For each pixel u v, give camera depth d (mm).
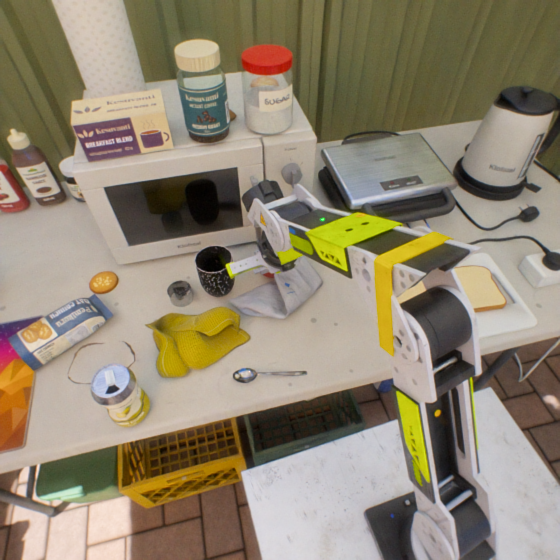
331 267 403
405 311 328
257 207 537
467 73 1305
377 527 542
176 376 696
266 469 604
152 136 677
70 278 854
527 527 555
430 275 357
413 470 414
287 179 760
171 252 866
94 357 734
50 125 1097
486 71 1299
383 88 1250
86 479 1095
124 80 732
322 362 727
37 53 983
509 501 575
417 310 326
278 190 590
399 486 588
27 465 644
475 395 676
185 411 670
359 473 599
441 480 445
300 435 1367
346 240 375
